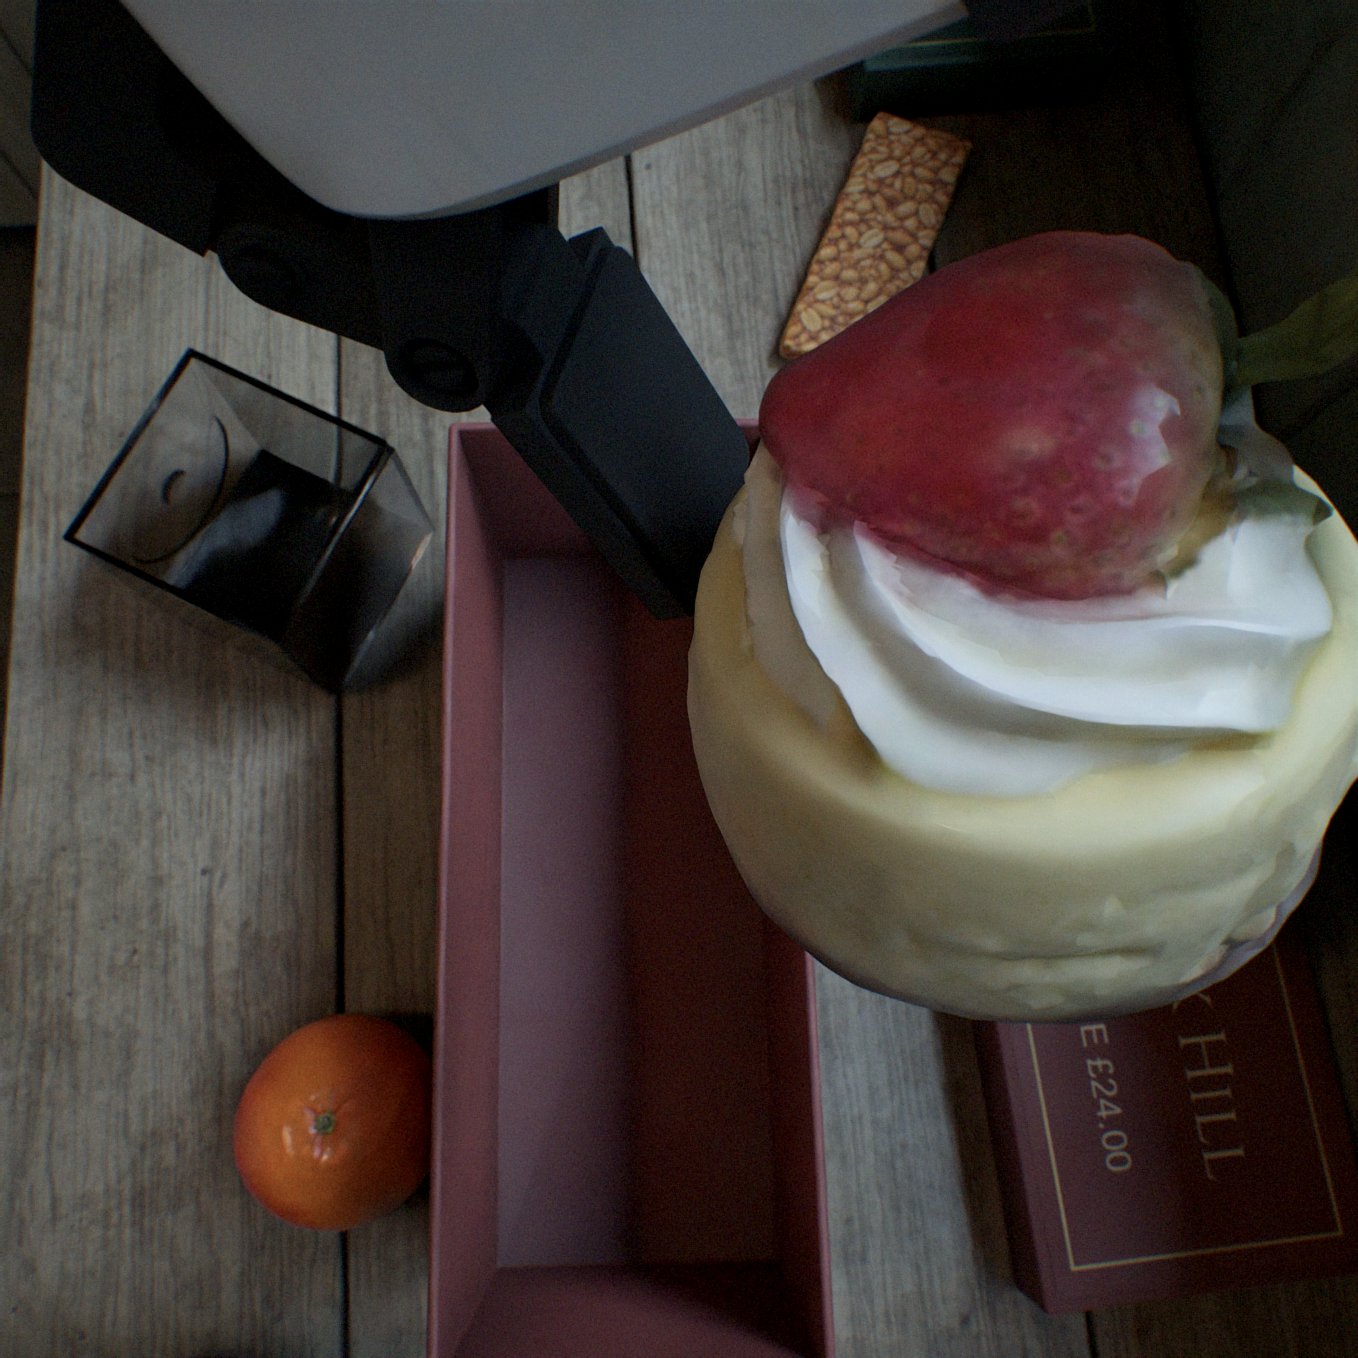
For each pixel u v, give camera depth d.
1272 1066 0.383
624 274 0.143
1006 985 0.124
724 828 0.143
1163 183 0.504
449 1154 0.305
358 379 0.474
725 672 0.127
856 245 0.477
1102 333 0.107
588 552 0.447
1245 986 0.389
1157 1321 0.393
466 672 0.351
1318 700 0.112
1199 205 0.502
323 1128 0.354
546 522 0.416
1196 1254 0.368
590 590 0.449
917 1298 0.393
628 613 0.447
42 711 0.437
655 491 0.144
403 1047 0.375
